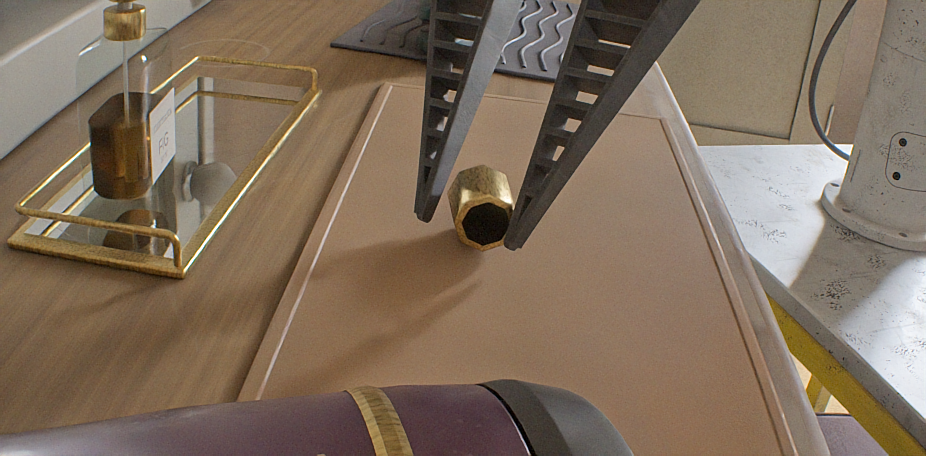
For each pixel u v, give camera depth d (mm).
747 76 1594
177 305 290
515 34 644
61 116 427
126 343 267
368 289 310
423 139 350
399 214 364
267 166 398
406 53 570
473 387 155
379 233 348
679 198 411
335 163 409
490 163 422
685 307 323
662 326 309
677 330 308
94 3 451
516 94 528
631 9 336
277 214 358
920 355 521
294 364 266
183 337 274
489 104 498
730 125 1640
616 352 292
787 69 1582
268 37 585
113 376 251
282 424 134
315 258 325
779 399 280
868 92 677
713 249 368
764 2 1527
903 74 629
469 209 361
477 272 329
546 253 348
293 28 610
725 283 342
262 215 355
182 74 501
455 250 342
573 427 142
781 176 771
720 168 769
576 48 332
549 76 558
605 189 411
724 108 1625
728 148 818
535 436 138
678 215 394
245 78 504
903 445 476
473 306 308
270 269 319
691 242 371
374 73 535
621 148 461
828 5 1511
